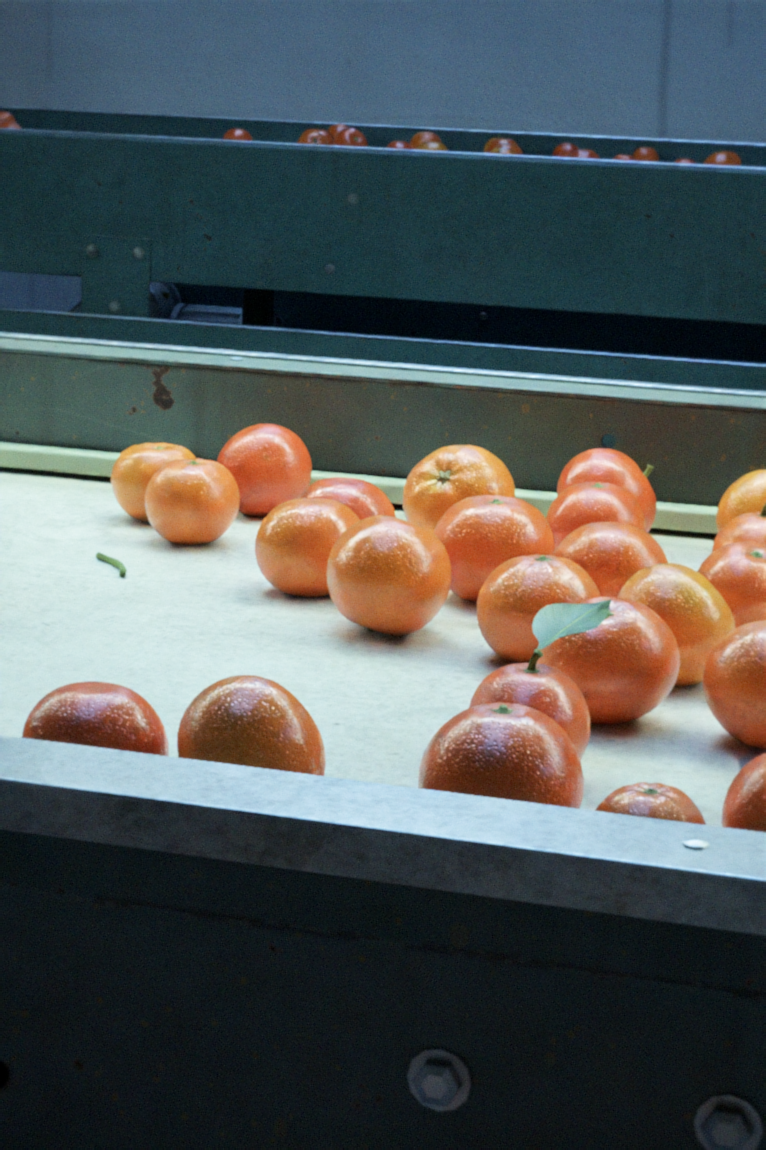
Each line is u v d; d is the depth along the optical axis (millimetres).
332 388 1519
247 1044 885
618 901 790
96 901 891
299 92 6447
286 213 3968
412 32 6327
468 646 1201
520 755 881
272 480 1453
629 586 1138
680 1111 841
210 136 4676
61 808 843
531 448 1490
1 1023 913
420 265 3920
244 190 3981
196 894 878
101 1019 900
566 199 3829
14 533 1411
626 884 788
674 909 785
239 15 6453
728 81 6118
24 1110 918
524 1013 850
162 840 834
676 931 828
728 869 782
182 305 4947
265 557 1275
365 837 811
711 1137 832
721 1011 829
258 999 880
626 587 1140
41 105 6667
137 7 6530
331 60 6404
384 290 3946
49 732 932
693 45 6125
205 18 6481
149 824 834
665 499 1472
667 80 6161
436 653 1187
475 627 1237
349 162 3920
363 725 1068
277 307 4972
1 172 4099
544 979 846
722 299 3790
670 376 3777
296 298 4956
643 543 1231
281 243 3981
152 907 885
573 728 979
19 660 1151
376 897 858
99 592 1283
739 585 1200
